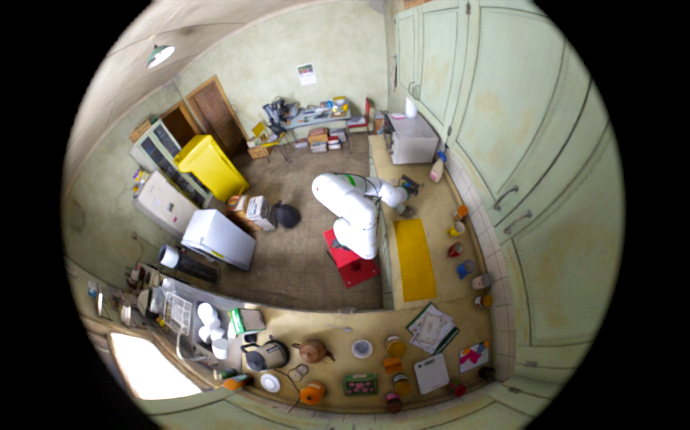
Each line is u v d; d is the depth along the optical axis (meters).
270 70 2.030
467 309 0.648
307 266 1.857
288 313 0.800
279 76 2.159
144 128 1.088
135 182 1.231
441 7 0.212
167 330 0.673
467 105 0.405
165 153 1.613
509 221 0.308
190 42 0.681
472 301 0.663
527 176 0.226
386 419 0.323
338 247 1.099
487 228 0.713
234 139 3.821
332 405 0.463
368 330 0.705
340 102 2.453
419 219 1.008
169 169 1.752
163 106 1.495
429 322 0.661
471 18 0.147
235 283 1.819
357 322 0.737
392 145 1.235
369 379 0.506
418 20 0.402
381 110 2.822
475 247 0.816
